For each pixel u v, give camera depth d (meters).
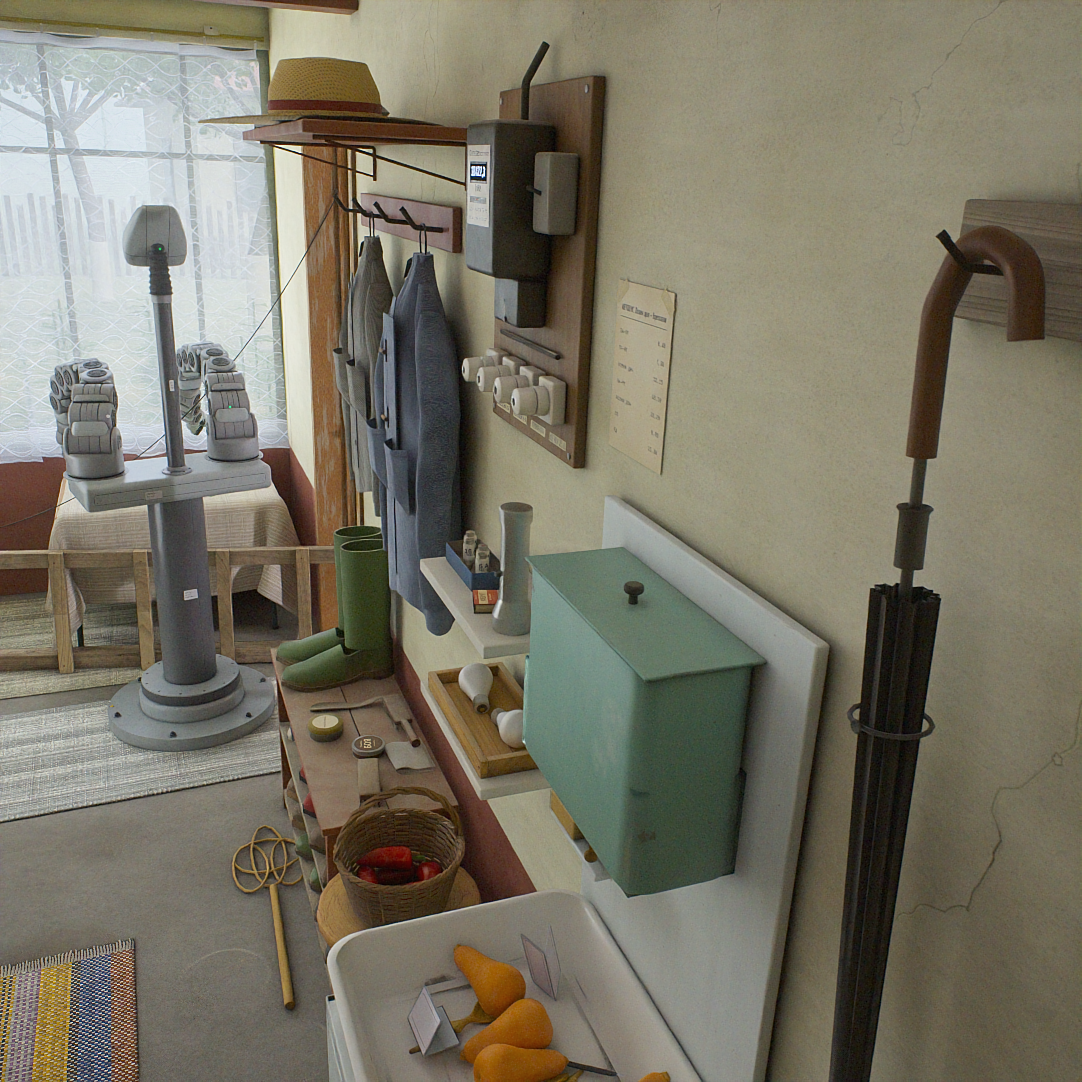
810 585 0.941
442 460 1.850
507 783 1.492
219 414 3.251
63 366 3.245
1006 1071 0.762
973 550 0.747
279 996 2.311
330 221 3.493
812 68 0.872
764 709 0.990
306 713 2.504
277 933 2.472
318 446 3.741
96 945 2.438
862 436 0.853
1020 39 0.668
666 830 1.005
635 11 1.159
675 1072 1.209
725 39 0.993
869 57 0.804
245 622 4.174
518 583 1.415
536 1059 1.260
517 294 1.429
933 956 0.828
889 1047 0.892
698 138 1.056
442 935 1.423
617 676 0.989
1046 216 0.640
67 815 2.912
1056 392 0.666
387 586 2.612
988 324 0.715
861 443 0.855
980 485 0.735
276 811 2.968
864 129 0.817
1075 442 0.656
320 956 2.433
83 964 2.379
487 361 1.612
